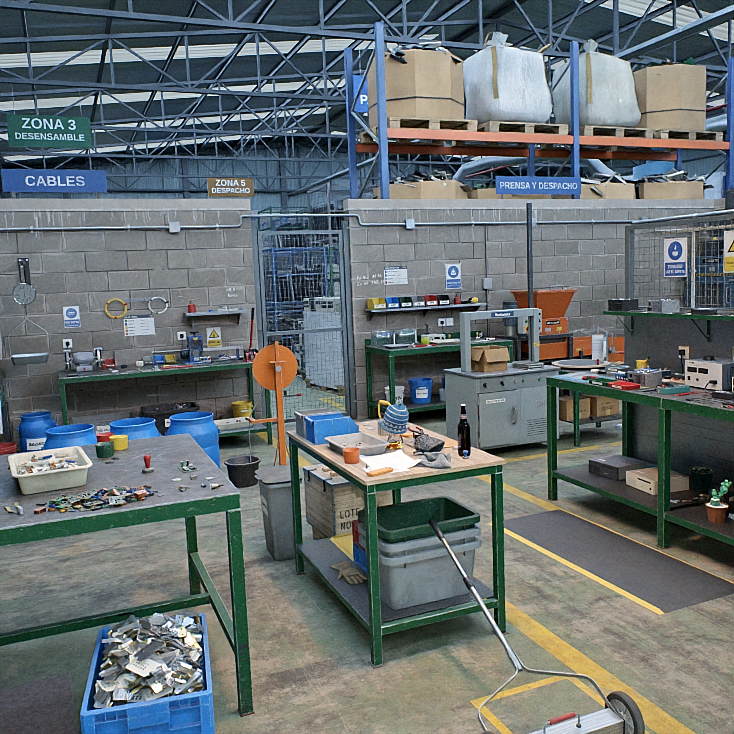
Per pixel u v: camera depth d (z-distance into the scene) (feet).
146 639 8.575
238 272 25.970
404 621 10.434
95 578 13.838
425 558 10.680
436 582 10.928
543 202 30.498
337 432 12.330
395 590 10.681
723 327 15.319
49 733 9.035
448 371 22.416
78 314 24.081
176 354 25.407
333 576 12.066
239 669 9.182
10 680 10.335
